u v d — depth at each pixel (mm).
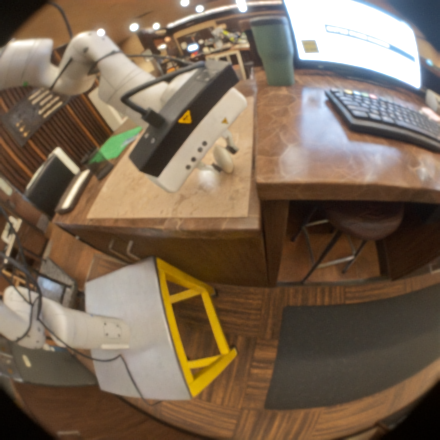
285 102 238
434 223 268
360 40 149
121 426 267
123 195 391
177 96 120
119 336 307
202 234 286
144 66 3859
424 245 326
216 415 509
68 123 1147
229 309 895
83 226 416
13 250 1525
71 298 900
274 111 227
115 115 1579
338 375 469
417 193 99
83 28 840
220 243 334
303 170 150
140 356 305
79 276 1375
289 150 170
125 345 316
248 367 674
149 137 128
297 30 214
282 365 626
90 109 1381
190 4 1866
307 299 793
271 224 279
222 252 381
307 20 175
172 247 418
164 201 328
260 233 252
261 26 171
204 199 299
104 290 440
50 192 639
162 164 142
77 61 94
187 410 553
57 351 690
